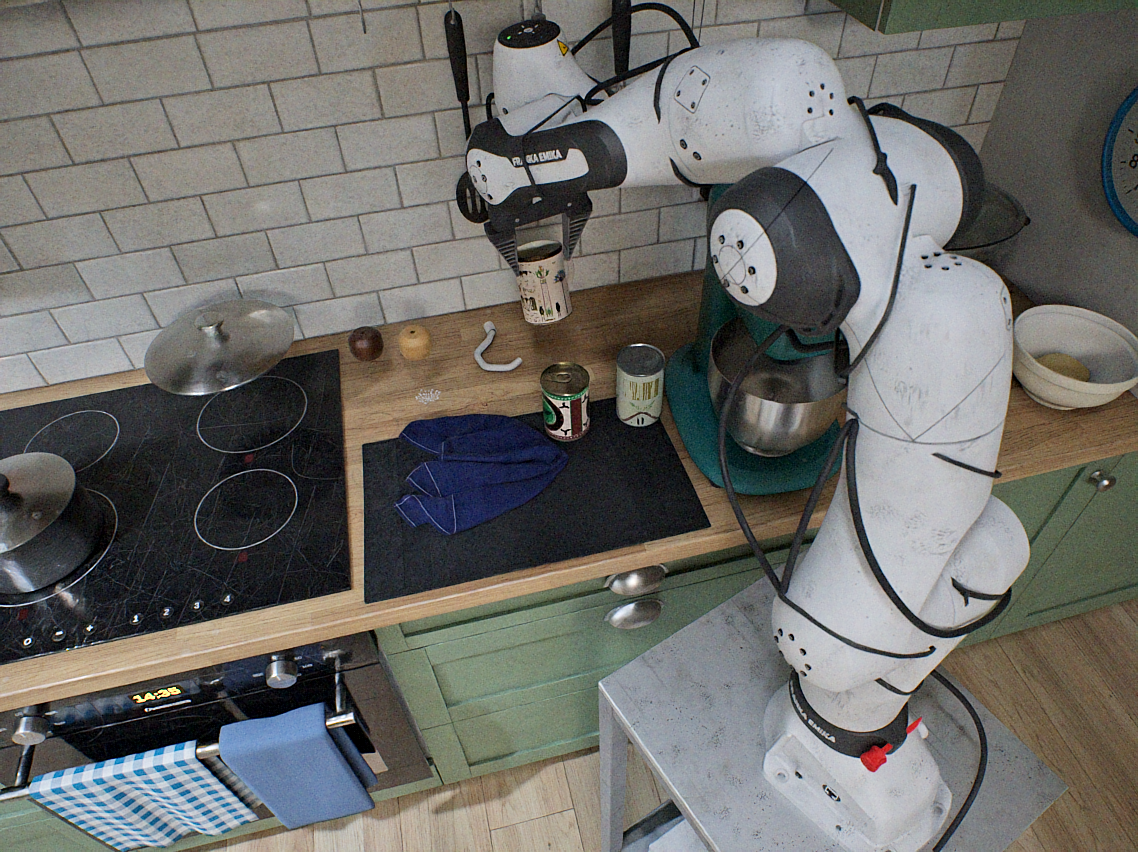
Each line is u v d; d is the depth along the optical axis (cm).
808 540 124.1
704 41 119.6
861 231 49.5
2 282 119.0
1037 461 115.3
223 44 103.5
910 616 57.3
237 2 100.4
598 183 68.0
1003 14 94.1
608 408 125.3
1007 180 142.6
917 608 58.8
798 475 110.6
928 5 91.0
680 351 130.1
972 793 80.7
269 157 115.9
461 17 108.6
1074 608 176.5
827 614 60.0
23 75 99.9
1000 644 191.8
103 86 103.3
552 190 73.4
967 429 51.3
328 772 116.8
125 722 107.1
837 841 82.8
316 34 105.5
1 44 96.8
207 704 108.8
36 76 100.4
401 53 110.1
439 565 105.2
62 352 130.3
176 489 115.9
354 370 134.4
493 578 104.0
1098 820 162.3
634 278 149.5
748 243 50.1
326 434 123.0
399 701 131.8
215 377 109.3
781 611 63.5
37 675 95.8
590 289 148.6
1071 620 195.6
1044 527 141.4
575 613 121.1
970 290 48.1
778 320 53.1
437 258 135.6
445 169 124.4
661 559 108.3
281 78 108.6
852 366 52.7
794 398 116.9
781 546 123.4
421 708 131.3
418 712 132.1
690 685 96.1
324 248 128.9
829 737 78.8
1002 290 48.9
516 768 174.8
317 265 130.9
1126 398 123.8
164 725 110.1
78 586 104.2
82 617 100.8
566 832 165.0
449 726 139.0
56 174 109.8
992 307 48.1
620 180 67.0
